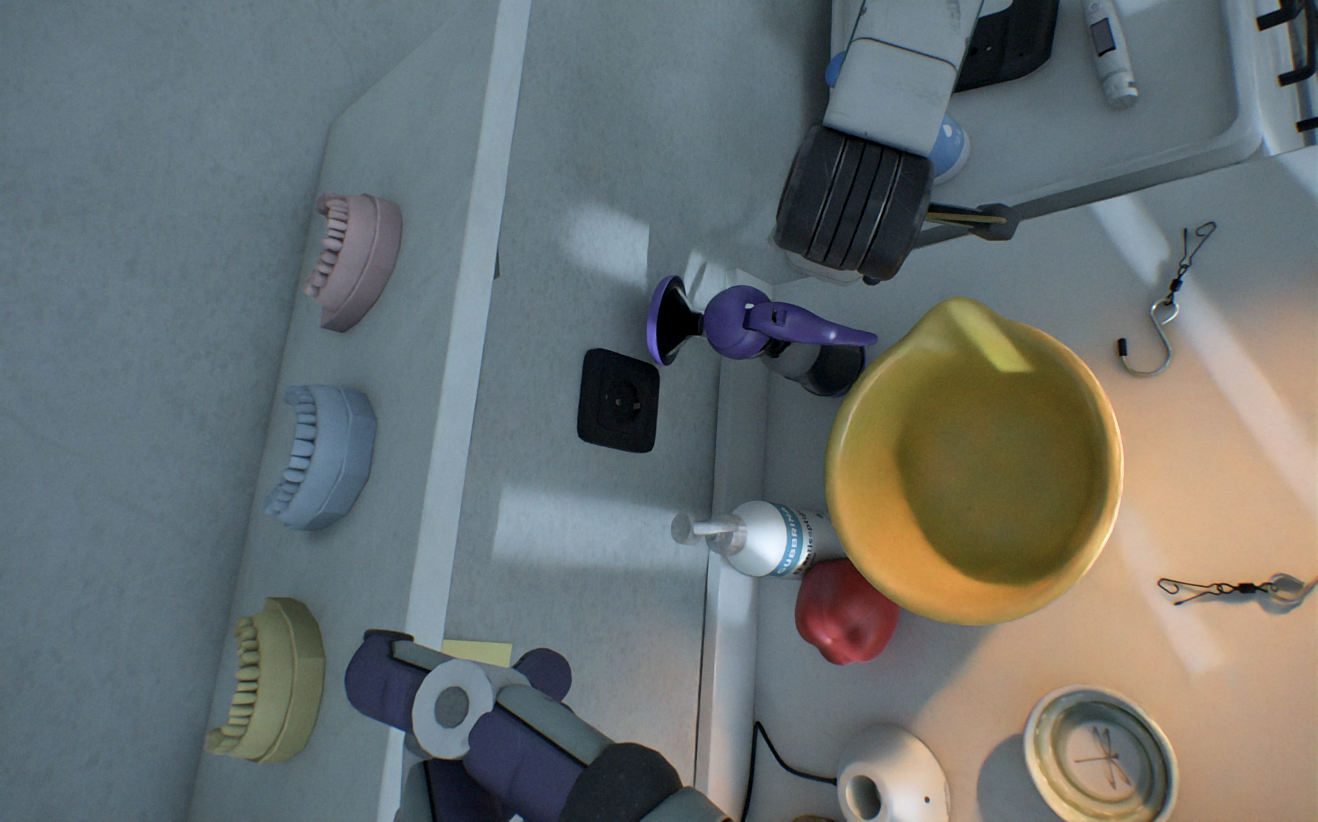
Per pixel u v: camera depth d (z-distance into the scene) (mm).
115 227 445
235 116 499
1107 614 554
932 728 623
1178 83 670
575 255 684
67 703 404
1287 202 534
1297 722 470
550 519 631
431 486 325
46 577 405
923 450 652
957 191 799
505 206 638
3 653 389
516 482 613
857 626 618
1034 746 552
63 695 403
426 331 357
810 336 622
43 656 400
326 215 421
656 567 706
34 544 403
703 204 816
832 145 406
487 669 142
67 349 423
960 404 636
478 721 137
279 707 338
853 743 637
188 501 454
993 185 771
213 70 493
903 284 736
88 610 415
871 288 761
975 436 640
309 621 368
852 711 675
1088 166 709
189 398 461
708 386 786
